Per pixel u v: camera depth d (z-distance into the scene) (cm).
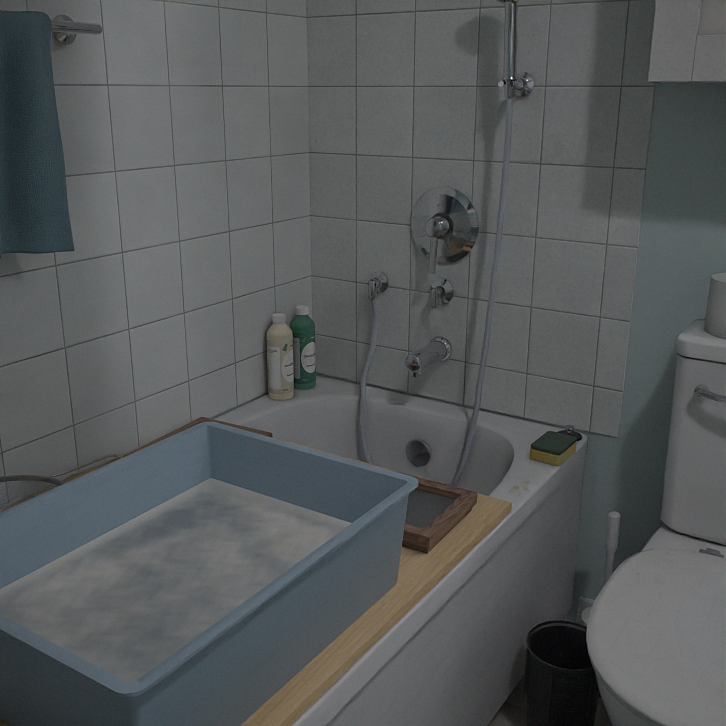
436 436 195.1
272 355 199.3
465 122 180.8
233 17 175.7
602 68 162.6
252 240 192.8
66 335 154.0
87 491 119.9
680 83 146.3
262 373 204.3
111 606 105.8
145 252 166.5
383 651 114.7
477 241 186.5
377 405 203.0
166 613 104.4
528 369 187.7
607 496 185.5
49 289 149.2
